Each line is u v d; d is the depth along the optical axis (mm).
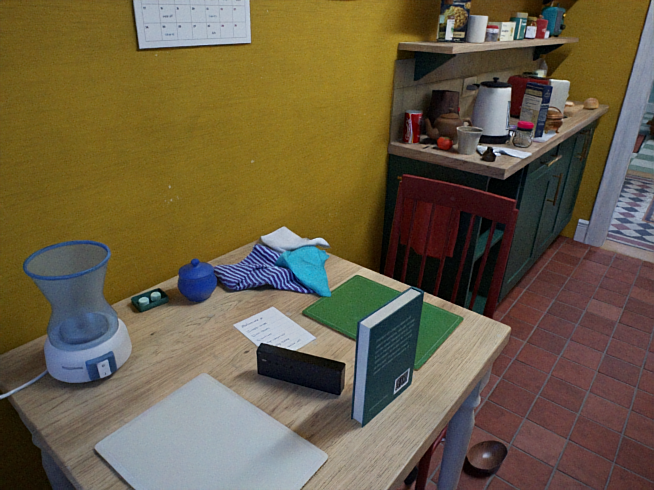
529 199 2085
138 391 810
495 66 2365
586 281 2671
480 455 1587
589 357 2071
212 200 1203
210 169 1168
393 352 744
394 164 1821
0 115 781
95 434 725
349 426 754
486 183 1607
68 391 804
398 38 1635
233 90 1149
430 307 1053
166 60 988
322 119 1446
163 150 1048
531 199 2114
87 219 958
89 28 849
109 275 1035
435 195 1511
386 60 1618
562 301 2478
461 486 1489
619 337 2205
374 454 707
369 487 656
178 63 1012
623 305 2454
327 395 814
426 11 1724
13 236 855
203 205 1185
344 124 1541
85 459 683
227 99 1143
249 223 1334
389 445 722
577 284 2641
